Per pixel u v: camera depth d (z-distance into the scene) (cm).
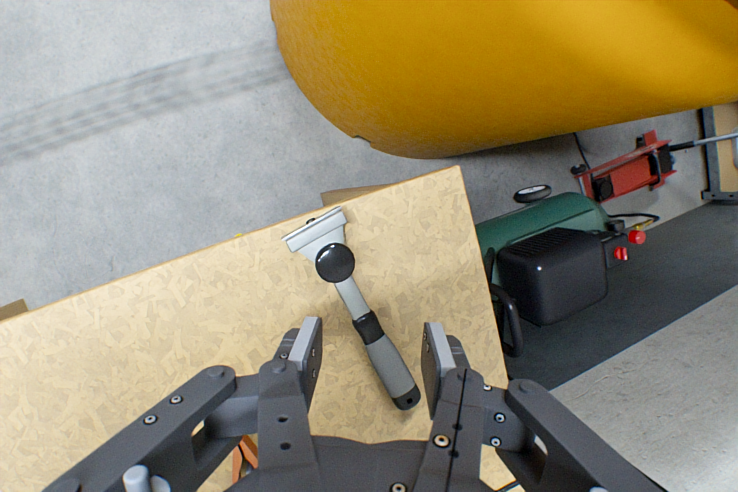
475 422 8.8
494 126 66.0
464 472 7.3
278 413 8.9
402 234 36.6
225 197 109.8
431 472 7.1
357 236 35.5
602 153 140.9
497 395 11.5
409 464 8.3
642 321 94.3
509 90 49.2
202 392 10.2
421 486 6.7
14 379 29.7
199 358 33.6
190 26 99.7
